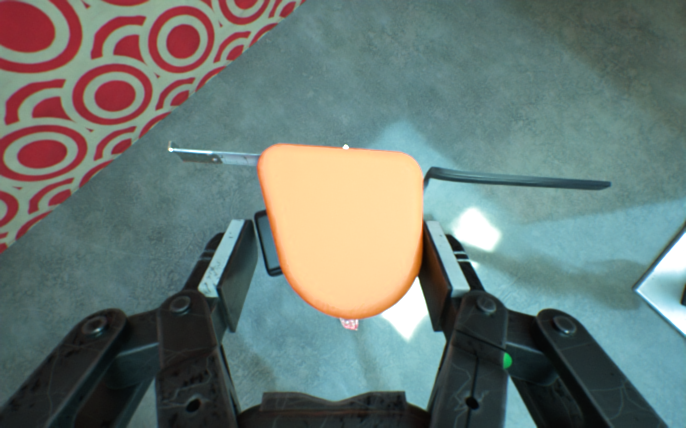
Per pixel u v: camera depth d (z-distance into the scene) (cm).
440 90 51.3
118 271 46.5
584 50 52.4
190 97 51.4
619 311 45.0
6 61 30.9
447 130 50.1
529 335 8.1
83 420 7.5
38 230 47.7
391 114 50.6
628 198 47.9
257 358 44.2
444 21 53.6
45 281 46.4
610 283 45.7
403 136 49.9
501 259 46.4
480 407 5.7
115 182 49.0
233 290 9.7
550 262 46.3
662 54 52.2
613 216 47.4
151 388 43.6
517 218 47.5
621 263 46.2
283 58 52.6
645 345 44.1
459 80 51.6
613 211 47.5
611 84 51.3
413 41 52.9
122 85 41.5
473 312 8.1
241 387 43.6
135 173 49.2
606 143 49.5
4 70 31.3
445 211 47.7
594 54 52.3
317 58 52.5
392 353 44.2
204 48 46.6
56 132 39.7
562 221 47.3
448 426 5.4
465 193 48.2
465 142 49.7
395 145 49.7
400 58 52.4
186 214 48.0
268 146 49.8
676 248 45.7
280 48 52.9
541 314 8.1
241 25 48.4
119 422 7.5
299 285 10.6
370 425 5.9
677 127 49.9
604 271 46.0
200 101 51.3
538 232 47.1
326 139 50.0
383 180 11.5
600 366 6.9
